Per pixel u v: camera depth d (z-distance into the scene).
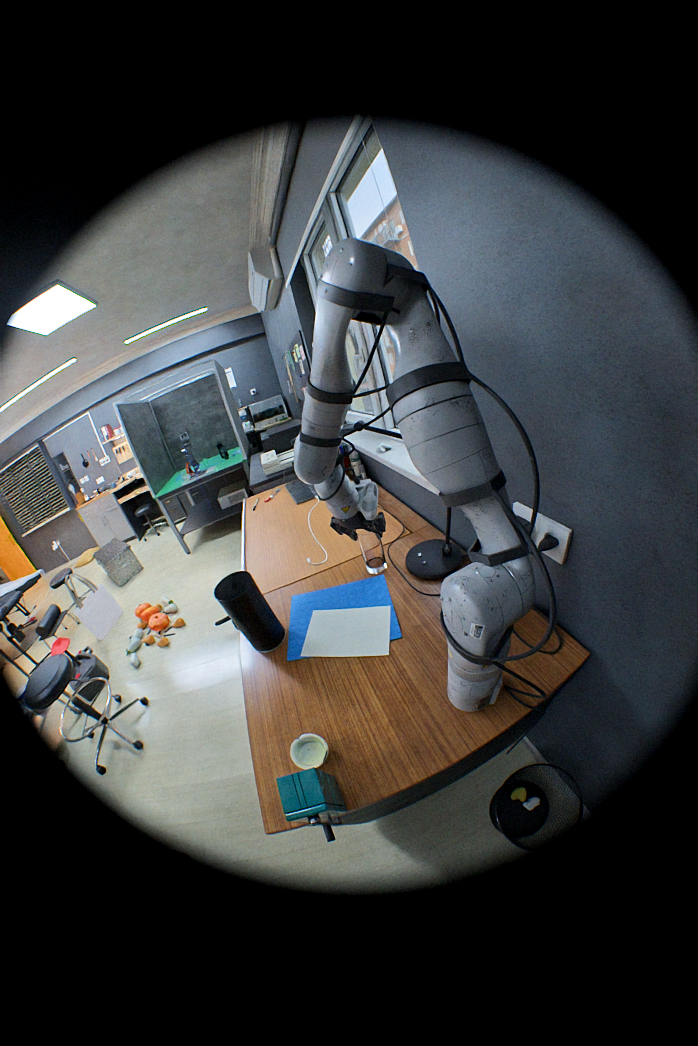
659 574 0.259
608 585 0.359
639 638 0.300
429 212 0.367
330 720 0.441
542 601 0.546
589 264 0.201
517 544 0.269
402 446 1.233
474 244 0.337
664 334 0.165
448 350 0.259
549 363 0.344
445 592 0.296
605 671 0.378
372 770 0.339
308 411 0.403
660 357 0.182
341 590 0.771
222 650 1.525
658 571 0.260
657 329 0.170
